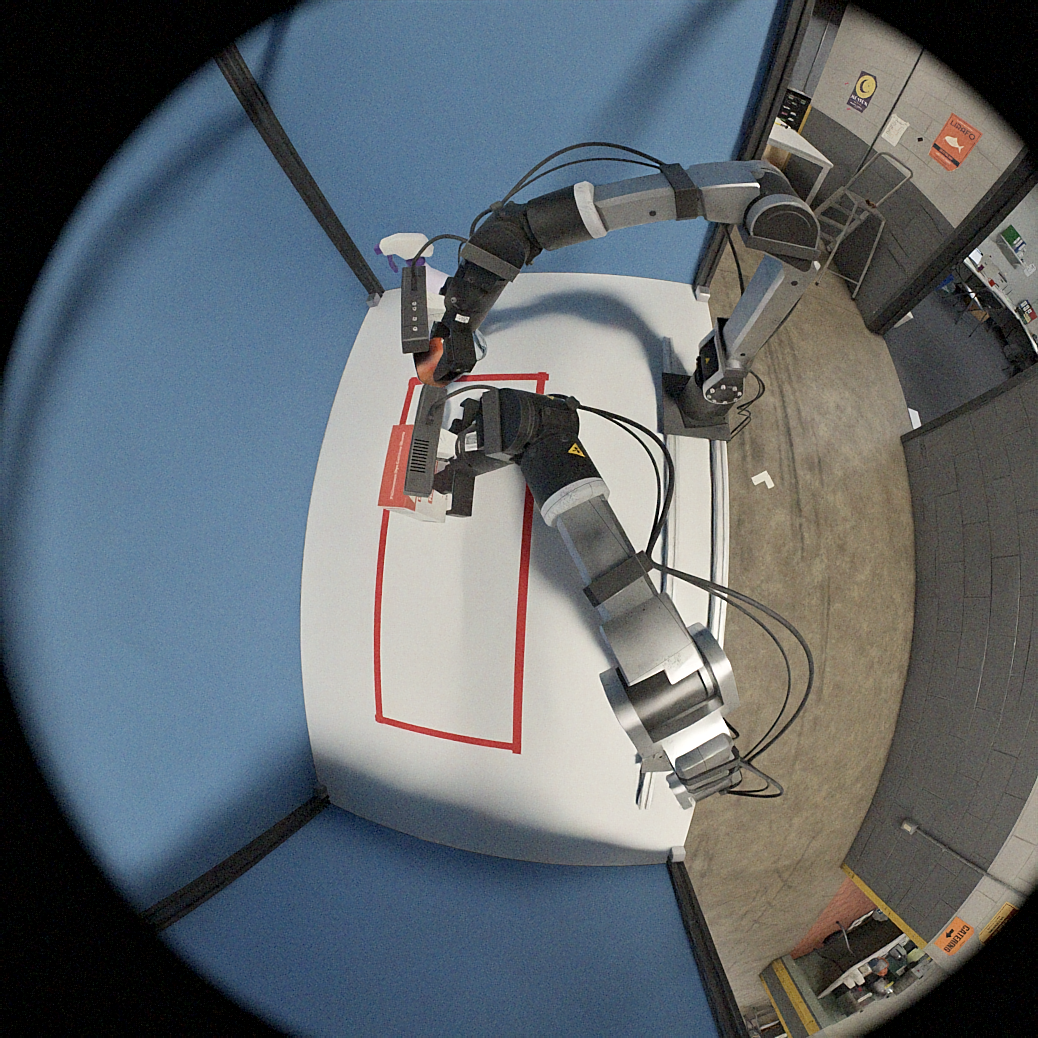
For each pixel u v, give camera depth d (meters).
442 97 0.197
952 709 0.847
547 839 0.477
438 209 0.450
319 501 0.587
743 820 1.228
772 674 1.363
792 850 1.150
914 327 1.699
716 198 0.164
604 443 0.588
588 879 0.419
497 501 0.577
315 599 0.556
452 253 0.580
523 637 0.542
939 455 1.199
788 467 1.512
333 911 0.187
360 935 0.162
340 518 0.580
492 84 0.189
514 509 0.574
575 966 0.194
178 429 0.242
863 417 1.553
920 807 0.735
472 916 0.286
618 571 0.234
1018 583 0.592
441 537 0.570
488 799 0.494
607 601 0.233
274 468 0.472
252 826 0.248
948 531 1.142
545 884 0.399
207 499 0.318
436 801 0.491
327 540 0.574
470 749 0.512
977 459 0.897
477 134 0.288
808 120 1.043
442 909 0.287
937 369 1.631
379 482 0.588
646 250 0.566
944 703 0.924
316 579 0.563
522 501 0.576
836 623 1.386
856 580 1.414
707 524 0.564
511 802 0.493
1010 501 0.675
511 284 0.654
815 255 0.174
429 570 0.562
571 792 0.496
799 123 1.712
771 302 0.267
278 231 0.293
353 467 0.595
